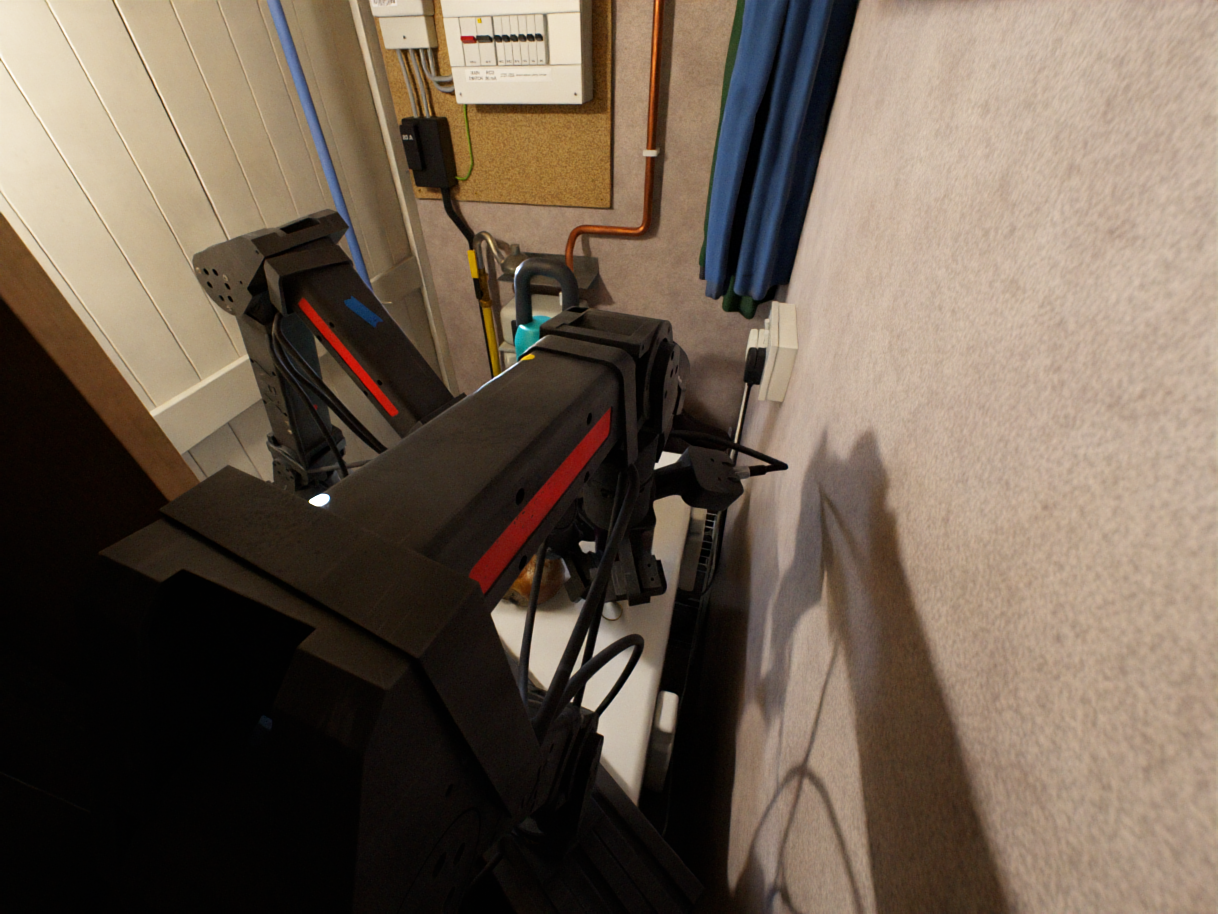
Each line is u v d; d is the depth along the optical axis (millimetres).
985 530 166
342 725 89
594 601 218
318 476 667
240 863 118
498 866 407
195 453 945
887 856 194
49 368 212
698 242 1256
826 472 388
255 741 138
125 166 769
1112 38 147
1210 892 85
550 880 399
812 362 529
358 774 88
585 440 215
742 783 516
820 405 452
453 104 1206
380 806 96
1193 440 101
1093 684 114
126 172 772
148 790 117
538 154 1220
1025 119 187
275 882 103
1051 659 128
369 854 97
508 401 200
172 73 810
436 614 100
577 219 1307
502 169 1267
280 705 94
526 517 174
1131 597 109
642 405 281
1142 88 132
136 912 124
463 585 105
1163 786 96
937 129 278
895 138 361
